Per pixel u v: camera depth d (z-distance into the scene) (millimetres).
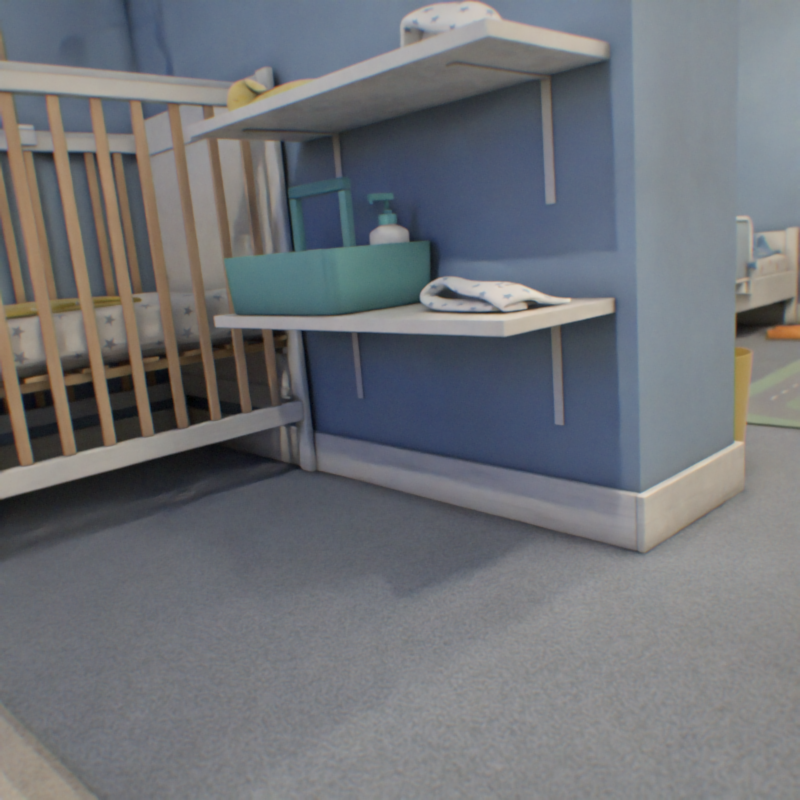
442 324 1051
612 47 1072
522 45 957
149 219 1470
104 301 1632
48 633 1095
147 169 1457
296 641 1012
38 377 1378
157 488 1772
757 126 3479
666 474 1241
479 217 1309
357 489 1636
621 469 1204
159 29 1942
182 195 1511
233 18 1704
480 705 838
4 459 1928
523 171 1223
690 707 803
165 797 735
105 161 1401
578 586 1099
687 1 1140
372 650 972
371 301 1294
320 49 1515
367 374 1618
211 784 748
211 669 960
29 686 957
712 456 1339
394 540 1332
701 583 1076
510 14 1181
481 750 764
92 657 1016
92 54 1992
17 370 1368
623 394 1174
